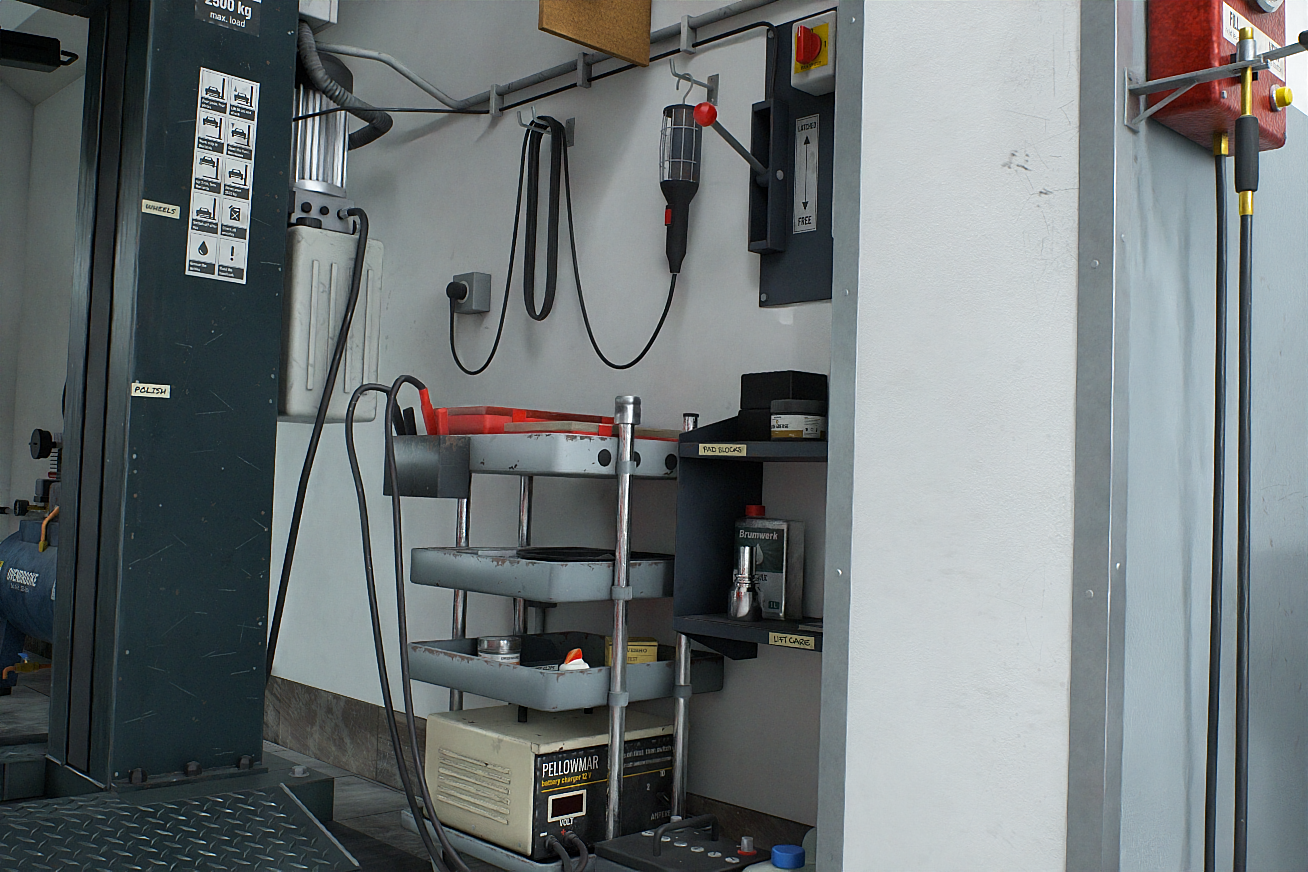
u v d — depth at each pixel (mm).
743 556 1932
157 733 2394
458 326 2821
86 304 2557
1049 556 1360
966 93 1470
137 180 2388
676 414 2293
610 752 1924
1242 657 1218
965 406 1448
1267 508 1637
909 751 1476
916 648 1478
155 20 2405
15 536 3975
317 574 3224
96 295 2520
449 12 2925
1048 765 1346
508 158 2719
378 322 2760
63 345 4769
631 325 2396
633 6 2307
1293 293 1717
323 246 2664
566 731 2029
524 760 1941
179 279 2436
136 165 2398
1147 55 1386
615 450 1957
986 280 1437
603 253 2469
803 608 2050
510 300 2683
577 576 1900
